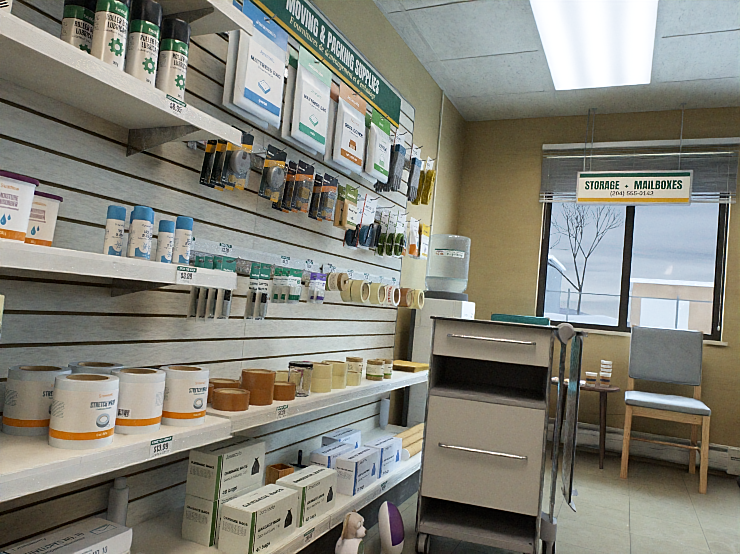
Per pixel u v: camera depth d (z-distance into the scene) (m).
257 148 2.037
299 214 2.334
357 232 2.559
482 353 2.036
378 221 3.064
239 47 1.647
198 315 1.673
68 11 1.198
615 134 4.084
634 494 3.063
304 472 1.876
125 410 1.229
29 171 1.284
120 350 1.548
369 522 2.262
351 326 2.844
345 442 2.425
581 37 3.053
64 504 1.420
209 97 1.804
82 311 1.432
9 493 0.935
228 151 1.643
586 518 2.617
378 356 3.182
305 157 2.349
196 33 1.595
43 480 0.989
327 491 1.869
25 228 1.000
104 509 1.549
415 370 2.905
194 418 1.361
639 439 3.566
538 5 2.779
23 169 1.271
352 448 2.281
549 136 4.276
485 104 4.163
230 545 1.509
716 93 3.616
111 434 1.145
